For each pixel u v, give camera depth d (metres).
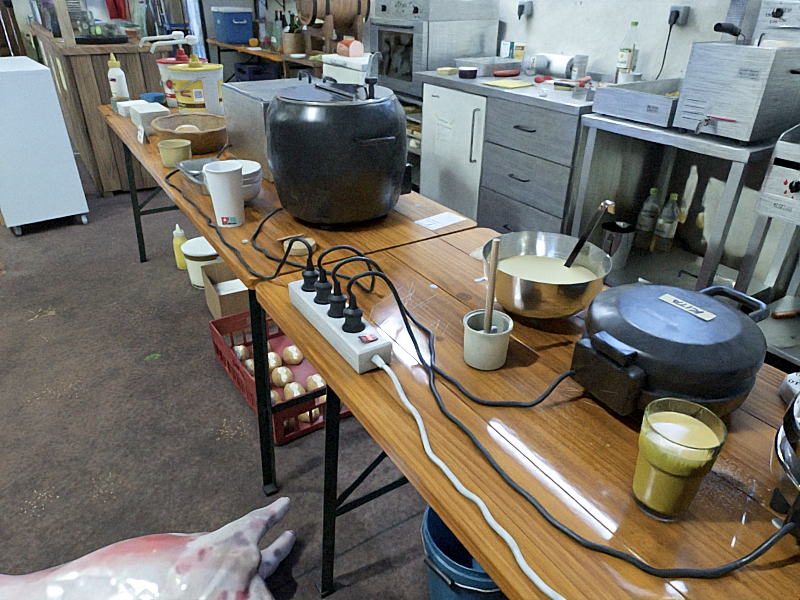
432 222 1.402
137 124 2.207
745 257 1.965
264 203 1.513
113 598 1.152
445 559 1.178
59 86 4.682
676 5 2.498
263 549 1.458
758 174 2.388
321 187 1.255
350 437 1.826
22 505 1.572
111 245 3.156
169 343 2.295
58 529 1.504
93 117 3.615
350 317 0.865
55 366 2.147
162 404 1.959
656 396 0.714
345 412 1.890
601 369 0.733
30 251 3.072
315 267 1.169
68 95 4.007
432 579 1.275
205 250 2.641
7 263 2.936
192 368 2.147
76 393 2.003
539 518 0.618
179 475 1.675
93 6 8.871
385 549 1.462
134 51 3.578
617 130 2.131
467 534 0.602
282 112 1.227
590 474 0.676
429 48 3.154
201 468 1.701
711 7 2.378
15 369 2.128
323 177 1.238
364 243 1.283
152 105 2.282
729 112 1.802
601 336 0.738
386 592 1.358
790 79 1.757
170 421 1.883
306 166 1.234
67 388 2.031
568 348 0.914
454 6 3.129
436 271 1.159
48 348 2.253
